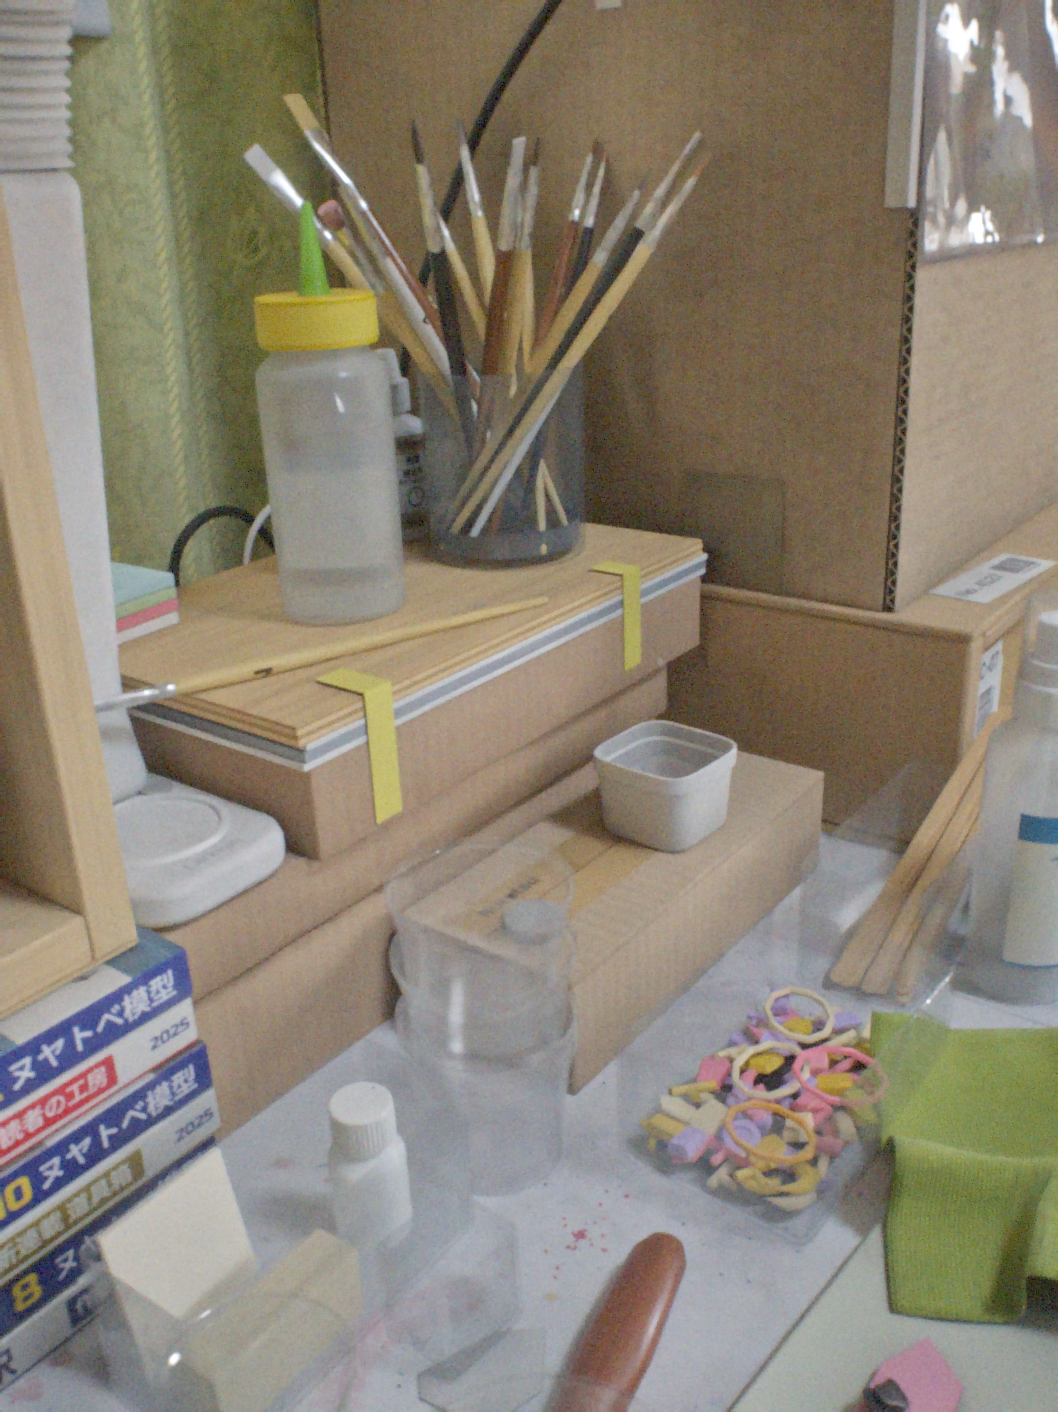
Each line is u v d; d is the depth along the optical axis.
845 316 0.499
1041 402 0.631
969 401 0.547
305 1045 0.431
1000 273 0.547
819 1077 0.406
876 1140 0.385
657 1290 0.331
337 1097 0.354
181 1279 0.322
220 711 0.406
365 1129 0.345
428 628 0.455
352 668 0.429
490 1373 0.323
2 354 0.281
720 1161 0.367
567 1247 0.362
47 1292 0.330
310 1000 0.429
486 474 0.528
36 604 0.301
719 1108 0.393
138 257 0.631
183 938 0.373
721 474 0.555
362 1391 0.321
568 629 0.489
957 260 0.505
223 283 0.727
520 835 0.508
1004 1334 0.318
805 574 0.546
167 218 0.639
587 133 0.540
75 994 0.326
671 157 0.520
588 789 0.541
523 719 0.477
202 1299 0.327
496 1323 0.331
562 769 0.516
